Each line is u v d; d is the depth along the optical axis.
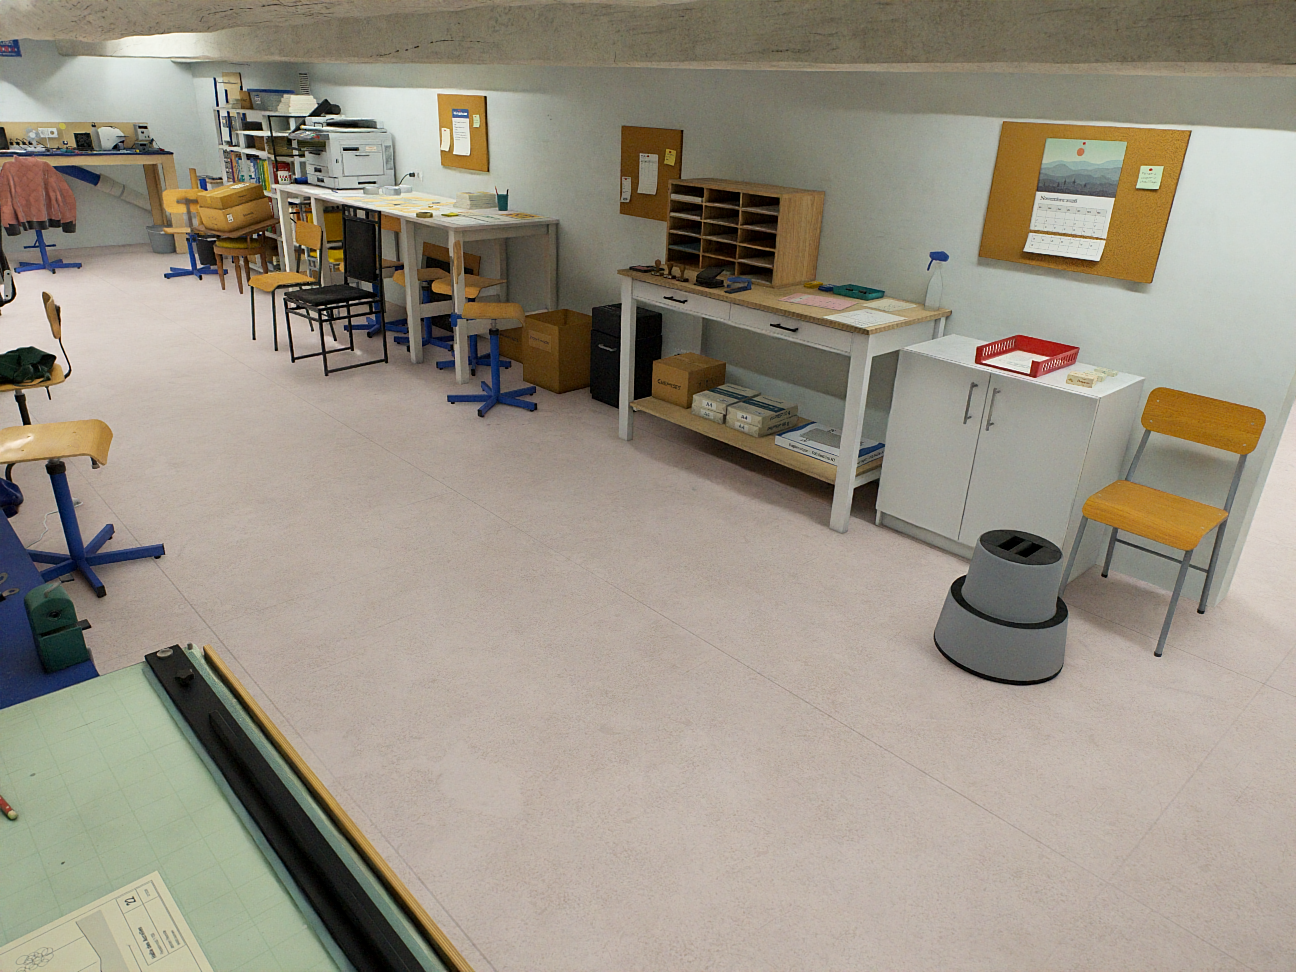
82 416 4.874
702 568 3.550
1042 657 2.879
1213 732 2.718
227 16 3.391
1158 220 3.195
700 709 2.734
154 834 1.071
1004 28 2.259
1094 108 3.276
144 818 1.094
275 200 7.815
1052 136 3.386
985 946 1.998
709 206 4.393
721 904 2.077
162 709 1.283
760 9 2.773
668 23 3.056
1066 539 3.354
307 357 5.999
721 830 2.287
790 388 4.665
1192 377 3.261
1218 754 2.625
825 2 2.605
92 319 6.795
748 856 2.212
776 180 4.399
